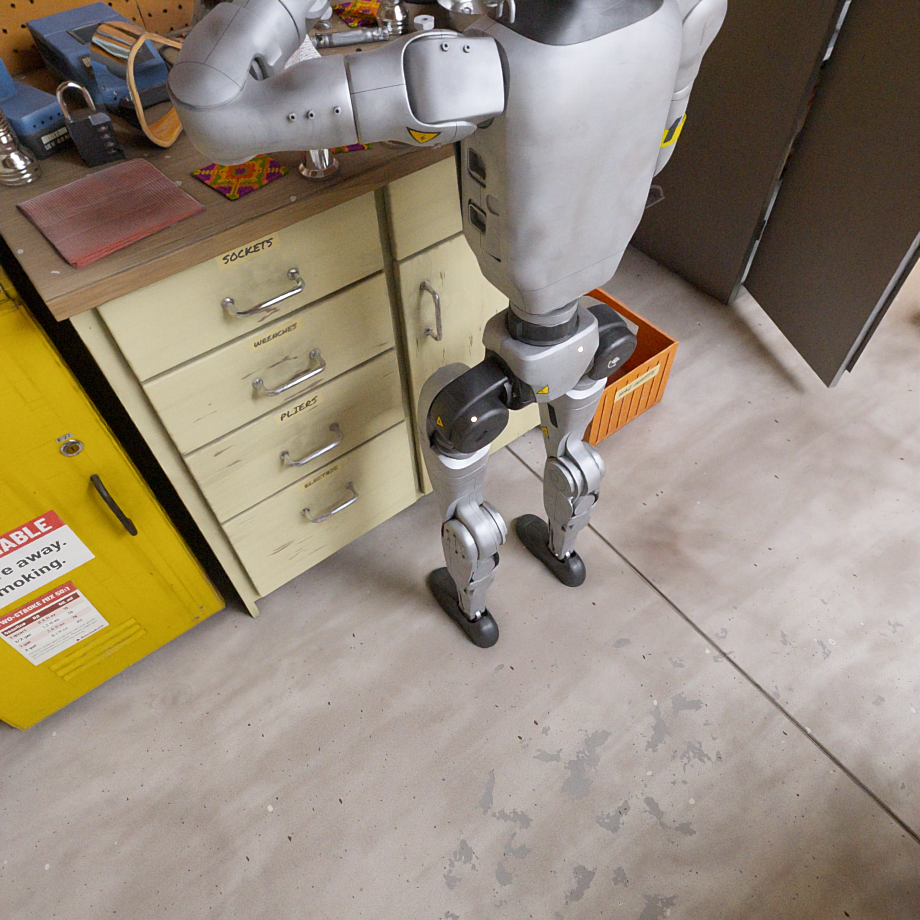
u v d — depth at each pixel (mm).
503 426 958
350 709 1375
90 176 882
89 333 846
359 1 1193
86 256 786
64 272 778
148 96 981
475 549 1160
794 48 1554
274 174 882
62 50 931
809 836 1225
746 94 1691
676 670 1403
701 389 1860
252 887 1202
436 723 1353
